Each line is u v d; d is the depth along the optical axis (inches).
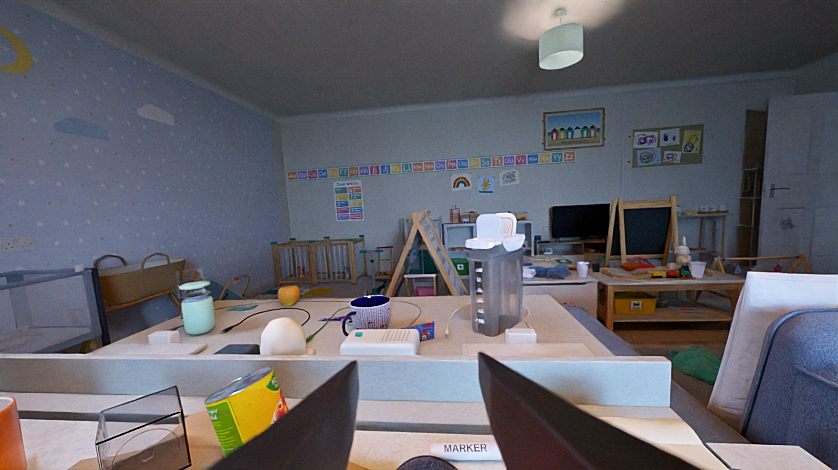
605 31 108.36
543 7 92.83
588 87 163.31
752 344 23.24
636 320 89.55
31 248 74.94
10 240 71.45
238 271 146.52
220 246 135.89
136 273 83.72
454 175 179.28
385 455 15.46
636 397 17.96
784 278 22.00
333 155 186.03
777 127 132.74
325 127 184.54
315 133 185.66
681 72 149.62
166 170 111.63
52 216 79.37
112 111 94.52
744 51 130.31
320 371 20.10
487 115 173.29
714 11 99.79
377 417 18.29
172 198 113.57
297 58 115.58
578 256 161.74
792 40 122.75
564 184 173.05
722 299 115.08
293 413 2.65
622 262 109.19
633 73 147.61
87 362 22.13
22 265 73.49
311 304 41.14
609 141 167.76
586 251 167.44
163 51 105.73
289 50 109.56
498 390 3.10
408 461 14.23
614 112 165.76
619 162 168.46
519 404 2.67
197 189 124.88
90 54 89.29
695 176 165.03
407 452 15.57
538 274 96.16
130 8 83.44
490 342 27.22
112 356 22.17
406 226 185.26
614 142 167.54
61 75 82.39
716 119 160.69
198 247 124.22
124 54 98.71
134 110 101.14
